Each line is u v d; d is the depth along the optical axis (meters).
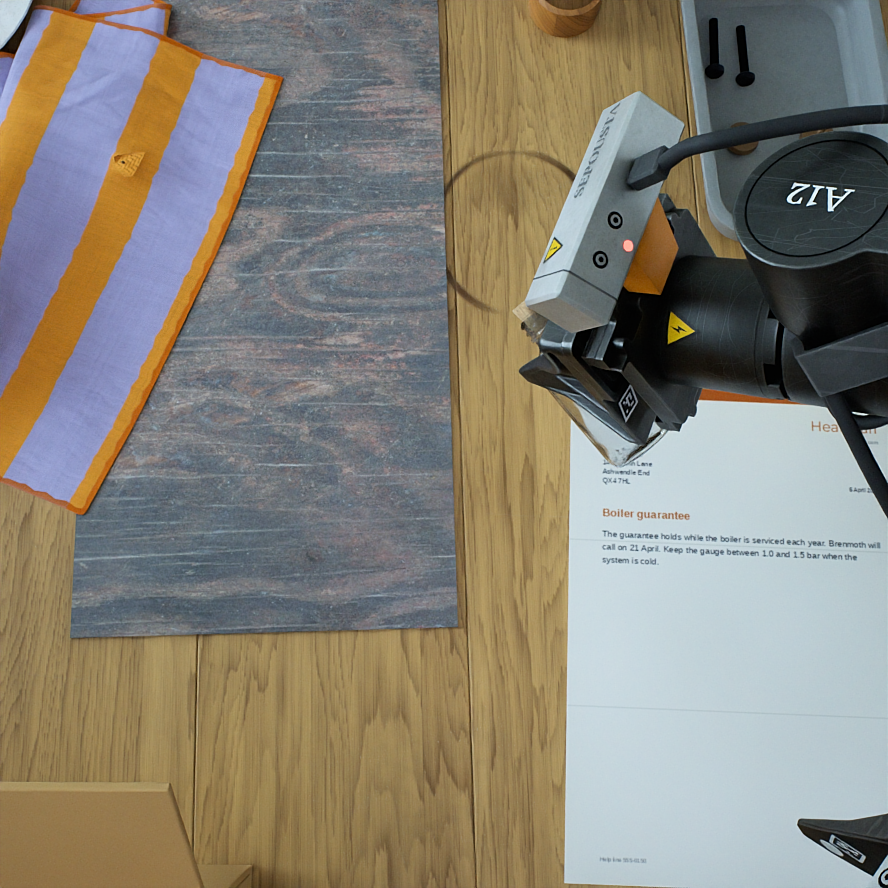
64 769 0.632
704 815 0.633
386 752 0.638
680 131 0.422
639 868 0.625
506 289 0.706
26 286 0.687
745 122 0.726
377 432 0.680
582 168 0.427
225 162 0.719
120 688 0.643
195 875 0.467
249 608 0.653
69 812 0.425
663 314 0.460
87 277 0.698
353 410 0.683
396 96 0.734
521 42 0.748
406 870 0.623
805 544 0.671
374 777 0.635
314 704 0.644
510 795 0.634
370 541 0.664
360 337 0.694
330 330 0.695
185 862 0.458
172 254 0.703
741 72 0.729
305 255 0.706
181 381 0.685
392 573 0.660
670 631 0.657
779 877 0.626
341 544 0.663
